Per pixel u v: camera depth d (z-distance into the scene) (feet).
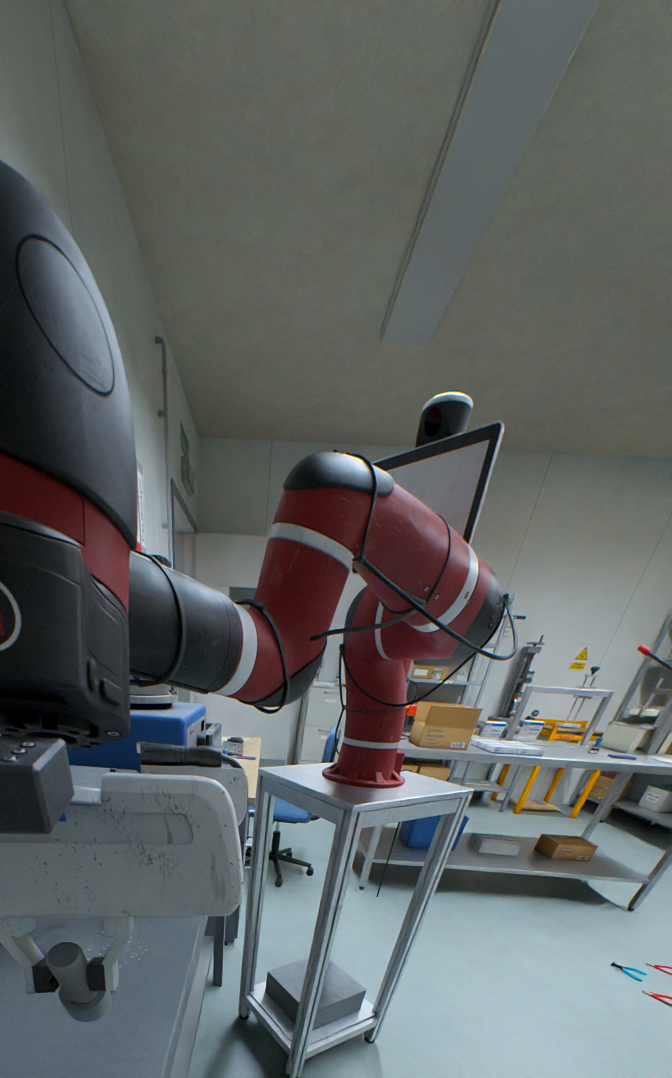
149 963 1.396
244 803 0.731
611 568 11.843
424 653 2.422
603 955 6.979
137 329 6.194
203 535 11.608
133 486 0.593
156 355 7.145
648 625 12.503
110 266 5.148
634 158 4.643
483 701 13.951
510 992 6.016
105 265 5.016
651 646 12.784
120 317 5.565
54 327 0.465
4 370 0.452
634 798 14.734
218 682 1.445
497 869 8.089
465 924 7.609
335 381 8.534
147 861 0.692
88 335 0.493
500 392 8.549
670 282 6.024
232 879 0.716
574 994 6.056
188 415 9.768
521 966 6.581
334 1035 4.514
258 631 1.454
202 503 11.700
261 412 9.739
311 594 1.505
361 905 8.012
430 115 4.394
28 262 0.446
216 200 5.332
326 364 8.075
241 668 1.460
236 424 10.291
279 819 7.784
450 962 6.568
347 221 5.482
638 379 7.948
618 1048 5.195
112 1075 1.016
